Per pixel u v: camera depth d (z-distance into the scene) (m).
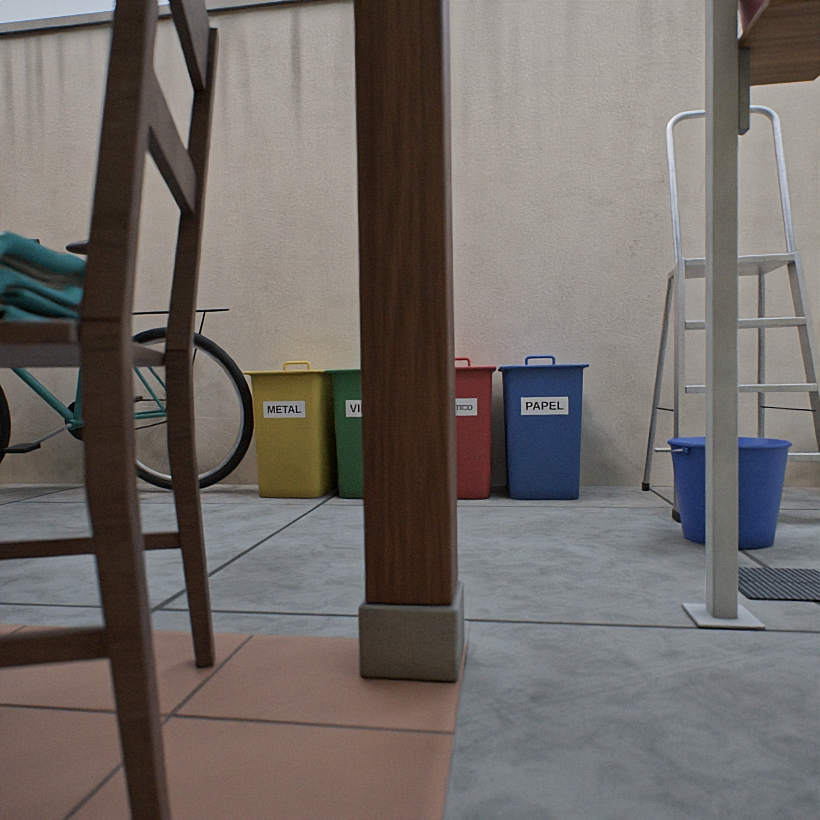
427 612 0.833
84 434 0.503
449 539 0.834
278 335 2.652
